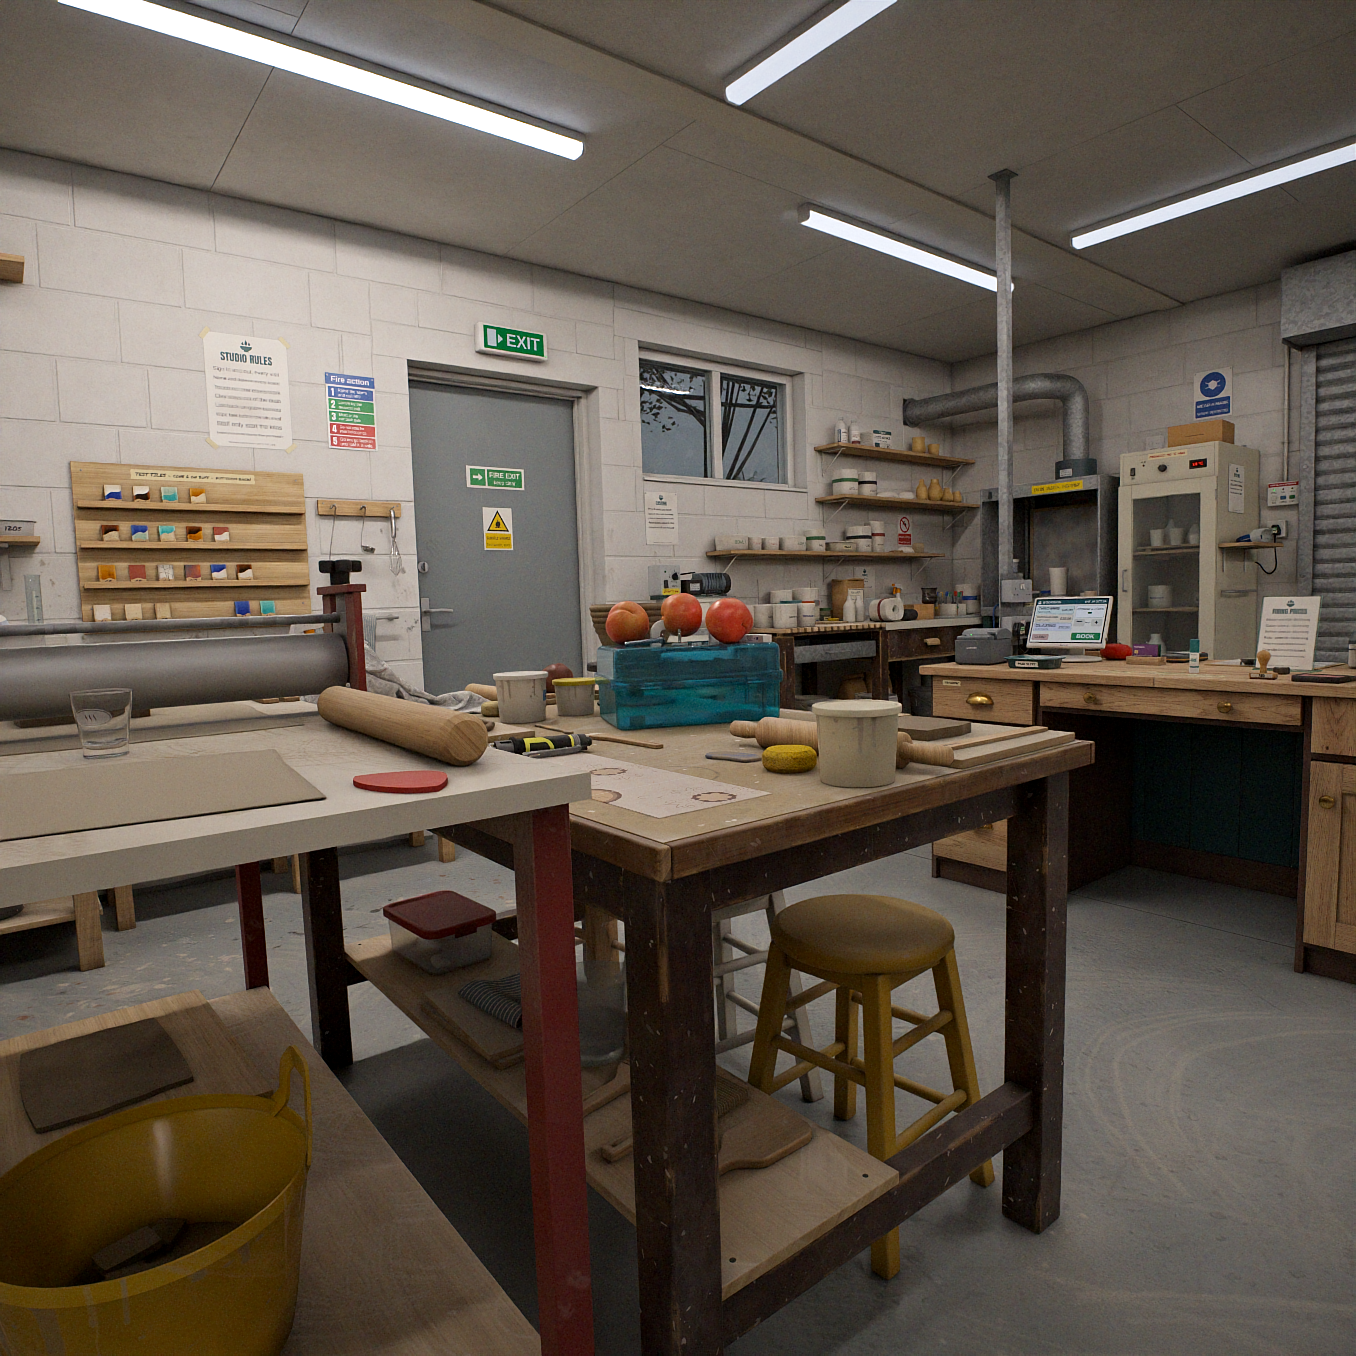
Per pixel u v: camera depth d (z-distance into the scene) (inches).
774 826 35.92
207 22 87.89
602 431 171.10
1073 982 89.11
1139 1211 55.43
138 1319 30.37
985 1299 48.92
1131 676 98.69
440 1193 59.64
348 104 106.49
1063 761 49.96
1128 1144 62.38
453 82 102.90
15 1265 35.14
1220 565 171.68
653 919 34.40
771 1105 51.50
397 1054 78.87
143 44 92.81
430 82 102.60
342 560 50.43
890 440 213.97
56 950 105.31
